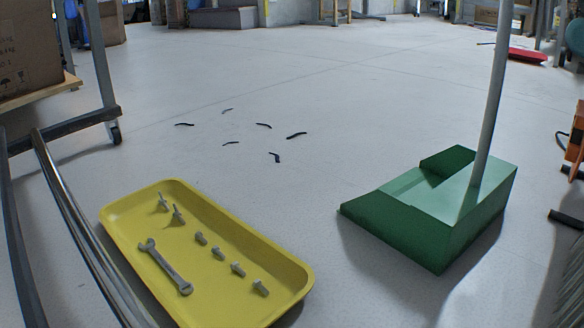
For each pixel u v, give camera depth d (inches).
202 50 88.95
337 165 30.25
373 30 117.27
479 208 18.72
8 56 32.60
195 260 20.03
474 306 16.34
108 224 21.50
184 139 36.34
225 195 26.53
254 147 33.95
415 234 18.90
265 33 114.52
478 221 19.62
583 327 10.56
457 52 81.00
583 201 23.65
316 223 23.22
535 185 26.20
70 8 106.99
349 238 21.75
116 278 12.20
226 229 22.29
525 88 53.12
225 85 55.10
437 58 72.89
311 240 21.71
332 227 22.79
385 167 29.70
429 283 18.06
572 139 21.21
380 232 21.29
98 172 30.41
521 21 127.34
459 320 15.69
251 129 38.06
